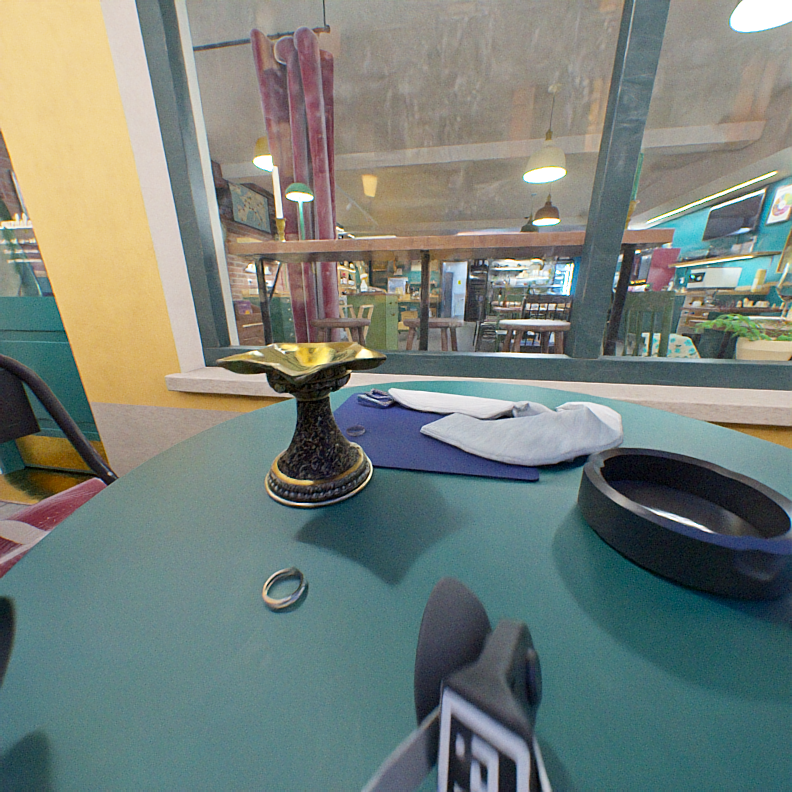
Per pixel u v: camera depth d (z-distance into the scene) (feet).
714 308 10.382
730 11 6.434
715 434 1.068
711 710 0.355
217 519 0.661
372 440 1.009
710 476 0.666
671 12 6.455
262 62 5.739
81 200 2.941
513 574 0.530
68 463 5.186
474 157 12.103
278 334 15.982
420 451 0.937
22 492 4.707
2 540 1.591
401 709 0.356
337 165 13.013
